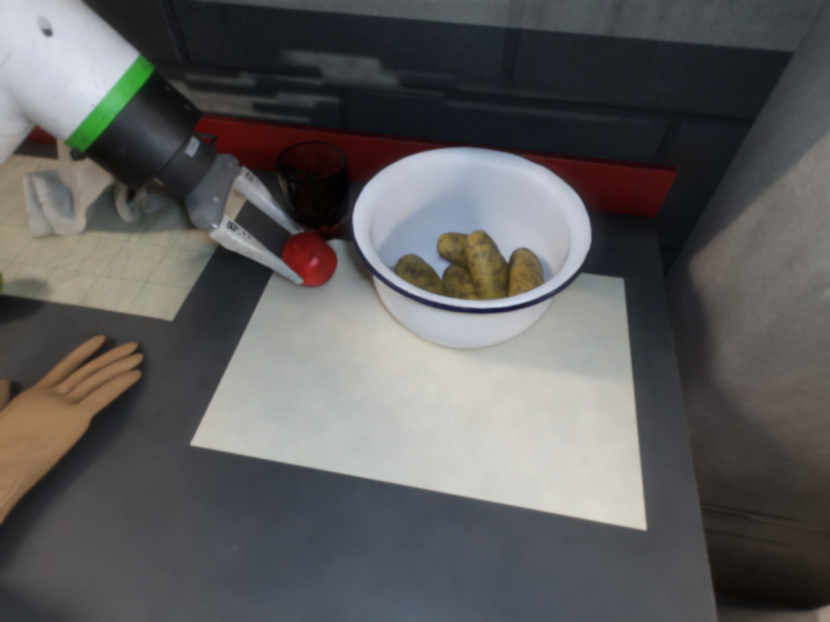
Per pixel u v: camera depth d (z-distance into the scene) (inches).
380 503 18.15
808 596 43.81
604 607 16.19
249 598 16.30
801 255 18.49
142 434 19.72
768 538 36.04
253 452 19.28
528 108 24.74
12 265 25.12
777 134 21.24
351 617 15.99
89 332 22.69
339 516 17.87
